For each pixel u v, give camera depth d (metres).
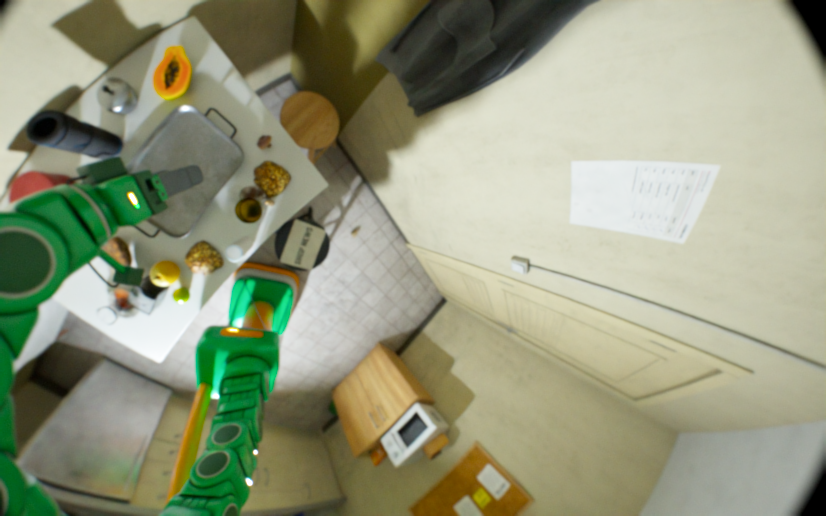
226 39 0.368
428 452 1.101
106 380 0.518
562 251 0.566
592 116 0.255
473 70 0.336
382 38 0.404
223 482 0.180
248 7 0.310
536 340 1.231
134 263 0.336
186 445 0.275
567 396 1.052
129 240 0.316
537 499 0.710
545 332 1.056
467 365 1.664
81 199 0.063
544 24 0.181
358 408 1.489
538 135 0.371
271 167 0.479
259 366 0.527
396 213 1.417
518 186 0.527
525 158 0.443
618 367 0.675
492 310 1.464
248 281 0.930
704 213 0.175
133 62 0.183
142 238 0.339
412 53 0.375
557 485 0.710
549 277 0.705
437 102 0.471
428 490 1.037
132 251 0.327
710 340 0.241
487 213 0.726
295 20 0.478
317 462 1.411
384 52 0.427
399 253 1.795
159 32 0.189
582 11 0.131
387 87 0.557
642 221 0.298
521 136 0.405
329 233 1.365
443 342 1.975
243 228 0.509
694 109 0.113
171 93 0.259
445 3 0.234
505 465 0.959
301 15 0.446
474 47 0.271
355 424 1.386
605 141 0.267
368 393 1.556
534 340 1.269
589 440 0.786
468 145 0.546
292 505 0.878
